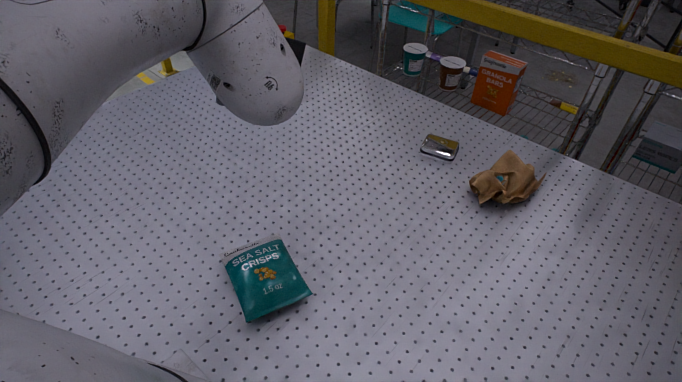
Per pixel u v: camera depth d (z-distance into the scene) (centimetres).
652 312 86.3
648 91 114.4
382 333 81.5
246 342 79.6
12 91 24.8
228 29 45.6
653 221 104.3
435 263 93.6
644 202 108.9
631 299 88.3
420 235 99.3
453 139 126.4
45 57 27.5
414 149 122.6
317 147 122.2
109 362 14.0
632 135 152.8
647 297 88.7
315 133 127.1
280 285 84.2
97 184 109.2
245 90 48.4
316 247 96.0
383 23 161.4
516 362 78.1
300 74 51.4
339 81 149.3
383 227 100.8
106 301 85.2
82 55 30.1
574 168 118.0
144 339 79.6
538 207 106.8
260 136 125.4
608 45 110.0
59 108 28.1
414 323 83.1
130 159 116.5
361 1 397.2
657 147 134.2
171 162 116.0
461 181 113.1
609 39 109.9
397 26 358.6
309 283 89.1
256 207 104.6
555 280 91.2
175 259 92.8
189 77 148.9
